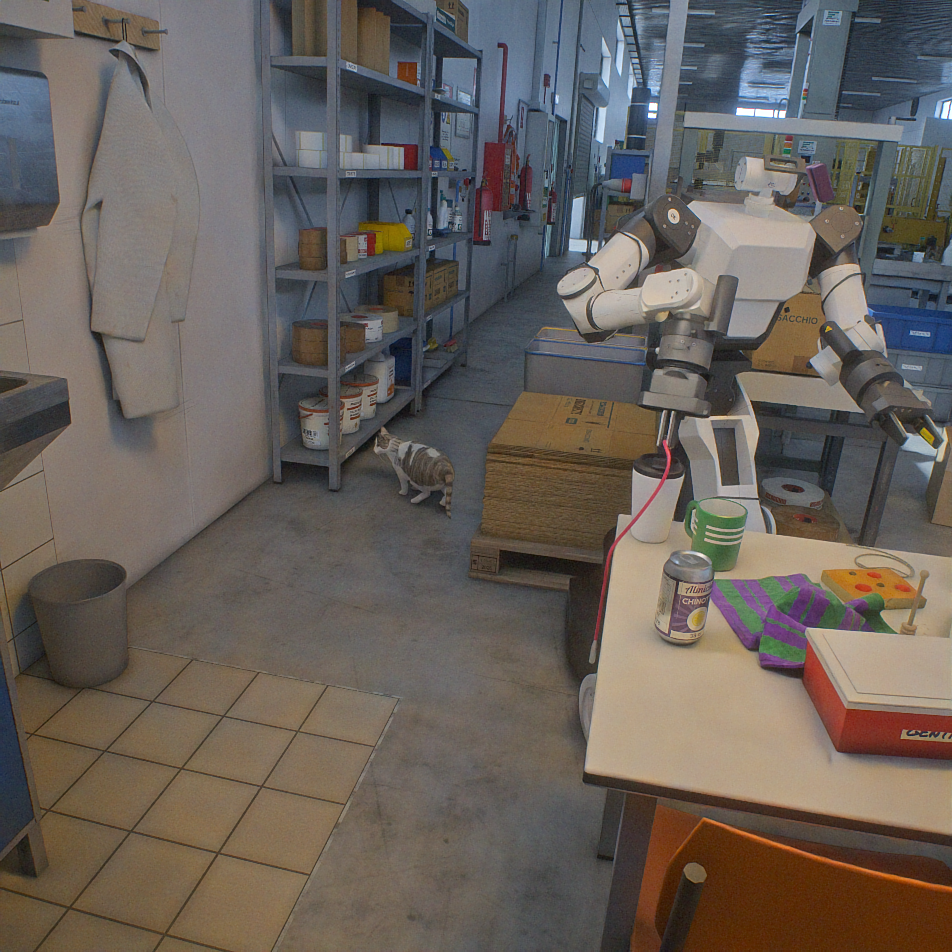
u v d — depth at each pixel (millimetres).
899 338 4874
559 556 2678
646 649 1063
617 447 2675
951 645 963
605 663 1028
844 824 799
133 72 2094
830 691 911
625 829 921
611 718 924
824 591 1100
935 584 1281
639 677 1003
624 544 1360
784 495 2863
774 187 1658
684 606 1047
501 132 7078
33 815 1495
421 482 3201
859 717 863
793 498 2840
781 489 2917
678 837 1131
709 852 703
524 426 2834
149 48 2295
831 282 1755
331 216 3018
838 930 686
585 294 1512
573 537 2689
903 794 826
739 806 818
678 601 1048
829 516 2703
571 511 2659
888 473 2394
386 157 3715
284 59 2861
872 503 2435
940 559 1370
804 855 664
